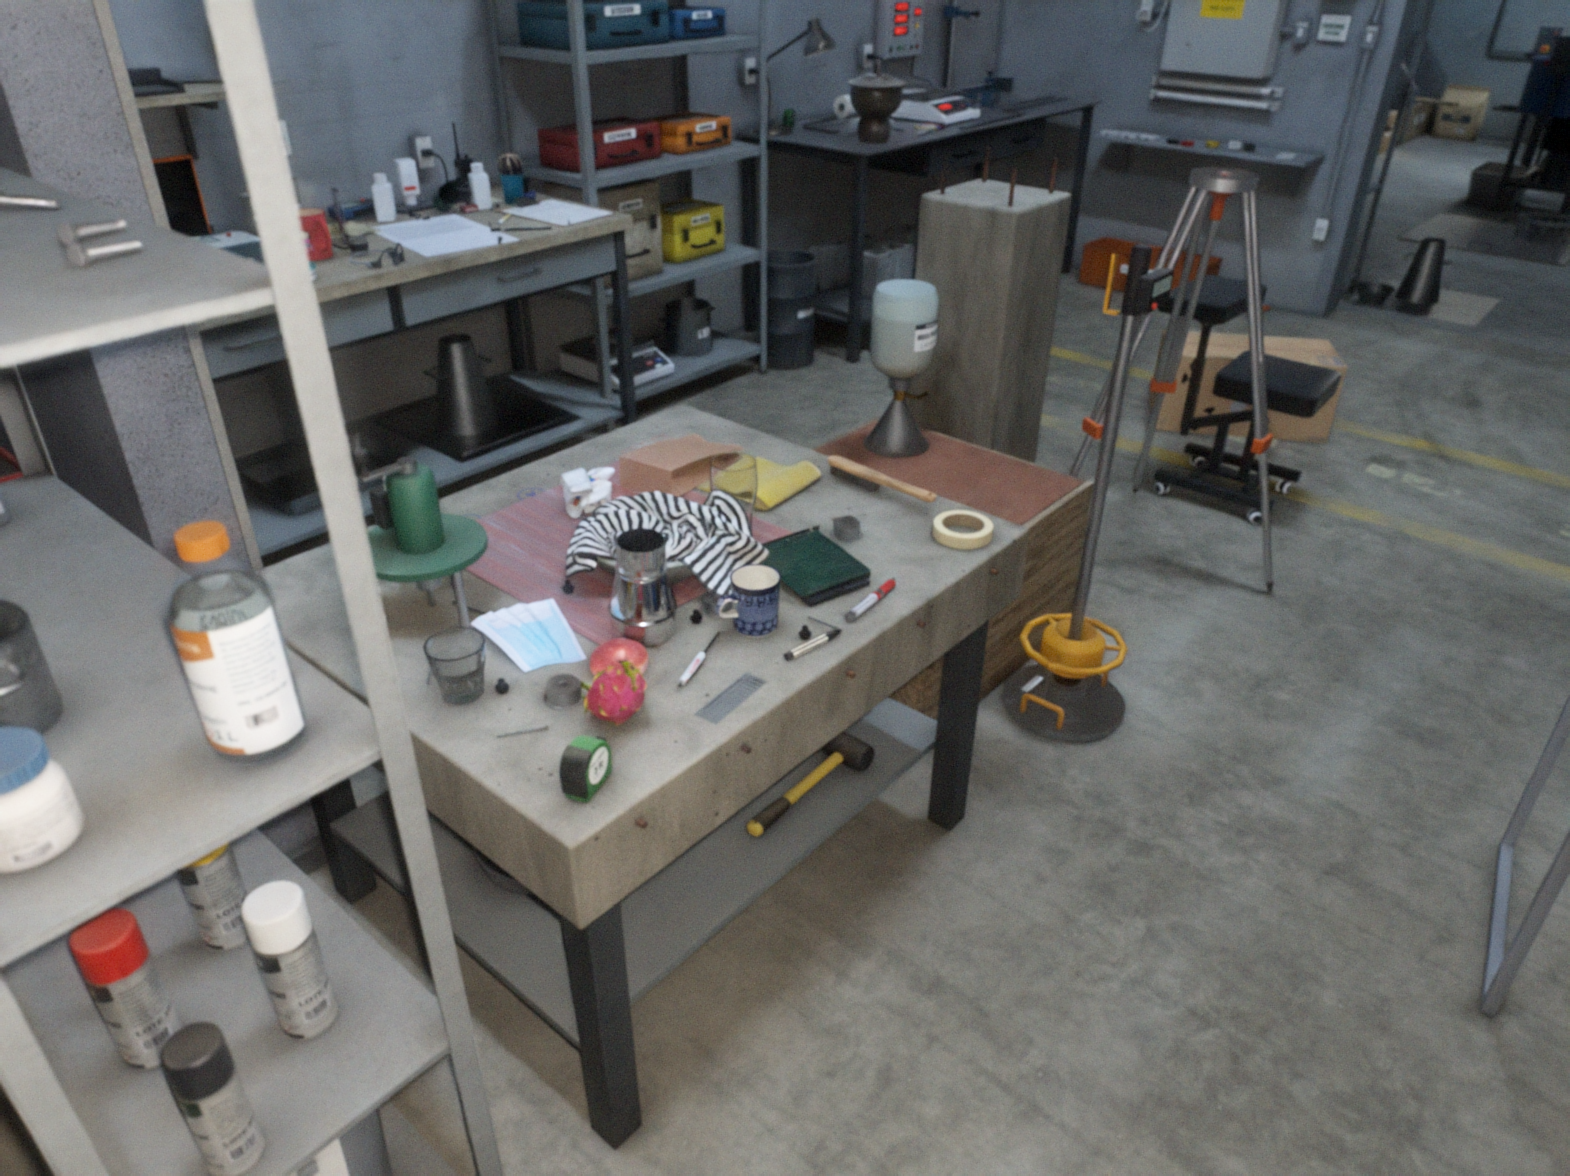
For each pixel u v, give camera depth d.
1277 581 3.314
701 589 1.861
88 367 1.681
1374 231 7.024
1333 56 5.031
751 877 1.983
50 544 1.412
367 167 3.600
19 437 1.559
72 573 1.351
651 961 1.823
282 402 3.658
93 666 1.187
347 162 3.544
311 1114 1.232
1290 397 3.395
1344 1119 1.833
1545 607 3.203
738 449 2.286
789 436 4.196
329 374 0.898
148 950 1.236
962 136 4.913
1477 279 6.110
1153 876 2.292
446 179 3.654
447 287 3.194
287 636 1.734
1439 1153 1.784
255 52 0.772
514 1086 1.870
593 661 1.647
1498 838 2.396
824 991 2.040
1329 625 3.111
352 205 3.484
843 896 2.238
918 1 5.296
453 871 1.989
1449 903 2.237
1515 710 2.784
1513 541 3.541
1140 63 5.591
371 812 2.117
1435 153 9.375
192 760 1.058
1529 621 3.138
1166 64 5.391
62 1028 1.324
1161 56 5.513
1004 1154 1.775
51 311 0.787
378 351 3.858
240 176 3.313
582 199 3.903
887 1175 1.744
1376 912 2.215
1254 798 2.498
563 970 1.806
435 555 1.700
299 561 1.933
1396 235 6.940
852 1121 1.821
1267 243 5.531
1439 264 5.625
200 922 1.397
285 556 3.387
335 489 0.938
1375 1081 1.893
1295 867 2.317
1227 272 5.714
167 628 1.251
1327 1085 1.886
